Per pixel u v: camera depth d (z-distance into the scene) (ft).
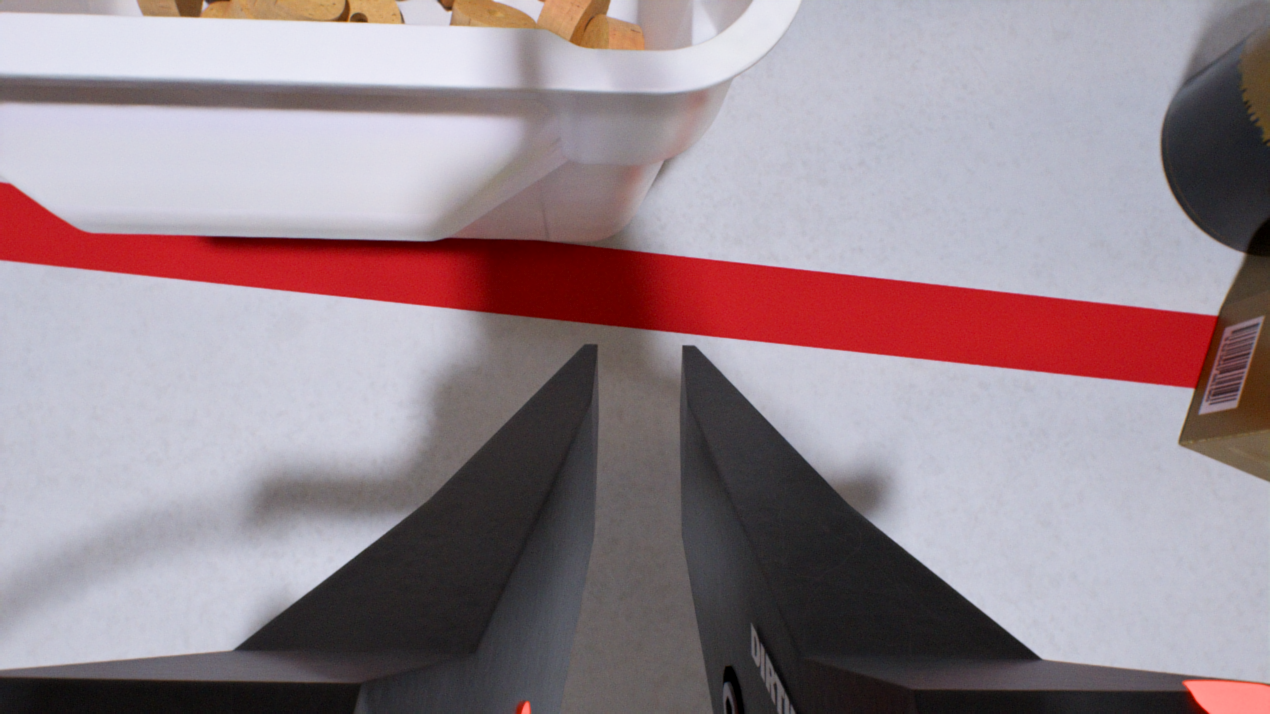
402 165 0.742
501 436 0.337
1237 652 1.189
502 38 0.612
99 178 0.741
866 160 1.253
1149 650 1.184
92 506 1.150
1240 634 1.192
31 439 1.157
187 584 1.143
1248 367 1.137
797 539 0.284
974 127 1.266
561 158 0.810
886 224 1.242
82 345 1.175
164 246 1.195
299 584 1.149
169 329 1.182
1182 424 1.225
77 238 1.191
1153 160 1.271
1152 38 1.295
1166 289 1.248
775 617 0.259
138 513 1.151
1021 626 1.181
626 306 1.212
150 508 1.152
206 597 1.142
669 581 1.169
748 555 0.284
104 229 0.784
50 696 0.169
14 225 1.190
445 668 0.218
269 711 0.167
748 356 1.211
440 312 1.200
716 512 0.325
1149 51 1.292
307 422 1.175
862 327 1.222
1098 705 0.168
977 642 0.244
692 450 0.359
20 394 1.163
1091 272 1.246
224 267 1.195
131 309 1.183
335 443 1.173
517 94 0.707
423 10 1.244
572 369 0.386
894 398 1.212
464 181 0.751
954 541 1.191
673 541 1.176
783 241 1.233
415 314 1.199
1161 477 1.214
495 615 0.256
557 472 0.316
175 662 0.205
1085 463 1.212
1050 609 1.186
